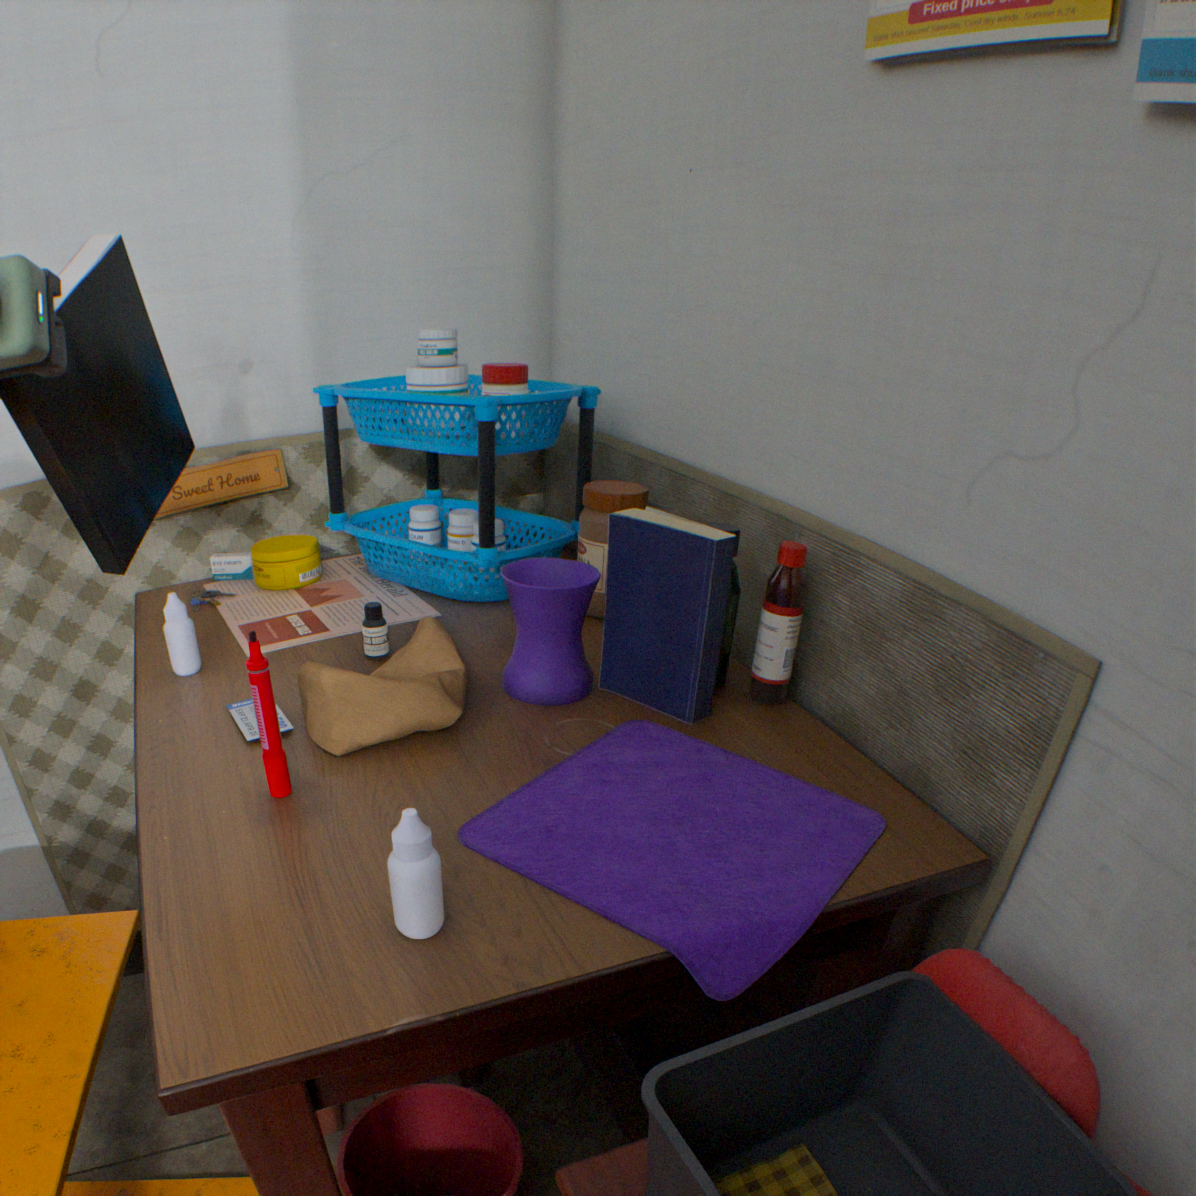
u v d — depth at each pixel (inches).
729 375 29.54
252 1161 21.93
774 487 29.60
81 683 45.49
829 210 21.40
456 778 26.91
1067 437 17.66
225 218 32.01
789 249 23.78
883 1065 23.68
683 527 25.98
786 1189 21.92
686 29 22.45
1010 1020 19.51
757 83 21.10
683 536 25.74
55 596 41.56
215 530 42.83
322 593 40.19
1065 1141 18.04
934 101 15.95
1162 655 17.40
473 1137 43.51
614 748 28.27
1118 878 20.59
